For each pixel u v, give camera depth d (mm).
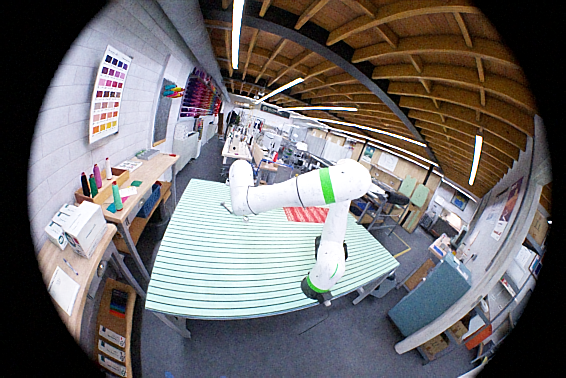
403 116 1916
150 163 1000
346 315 1151
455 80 478
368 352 718
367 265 940
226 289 525
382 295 1326
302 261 838
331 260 571
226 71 3117
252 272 661
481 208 1853
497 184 941
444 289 678
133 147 914
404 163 4208
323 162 4043
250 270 668
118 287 413
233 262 674
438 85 835
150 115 1069
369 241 1266
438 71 600
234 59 1480
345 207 654
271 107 9727
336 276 538
